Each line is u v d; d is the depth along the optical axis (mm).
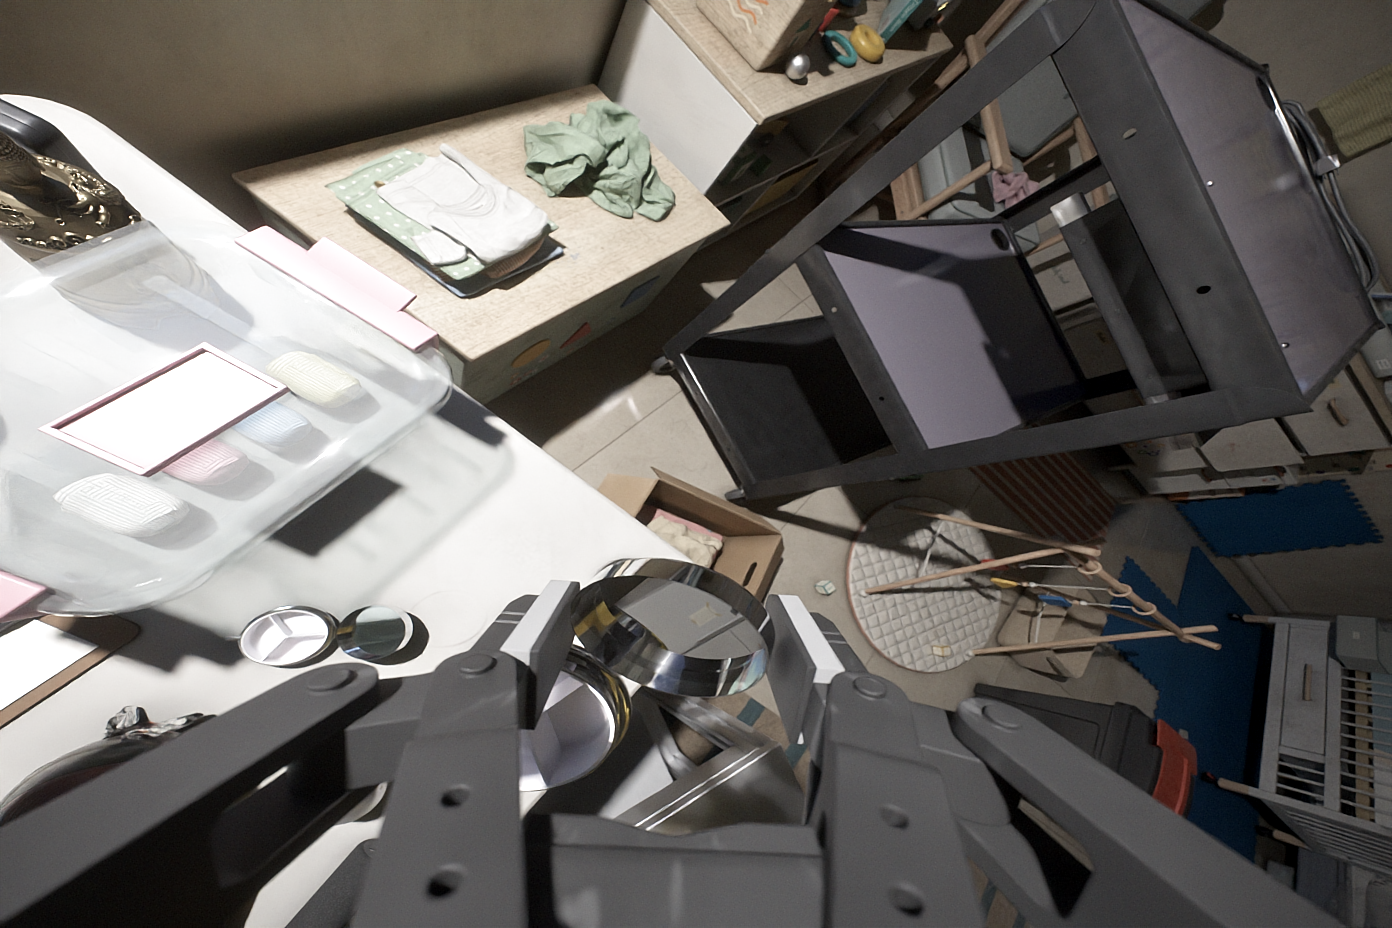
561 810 812
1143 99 435
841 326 787
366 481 357
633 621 116
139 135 527
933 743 72
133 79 481
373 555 350
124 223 253
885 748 64
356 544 347
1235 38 1482
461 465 389
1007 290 1021
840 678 81
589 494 433
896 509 1670
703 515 1202
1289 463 1937
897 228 879
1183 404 509
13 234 234
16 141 241
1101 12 429
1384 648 2281
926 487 1809
